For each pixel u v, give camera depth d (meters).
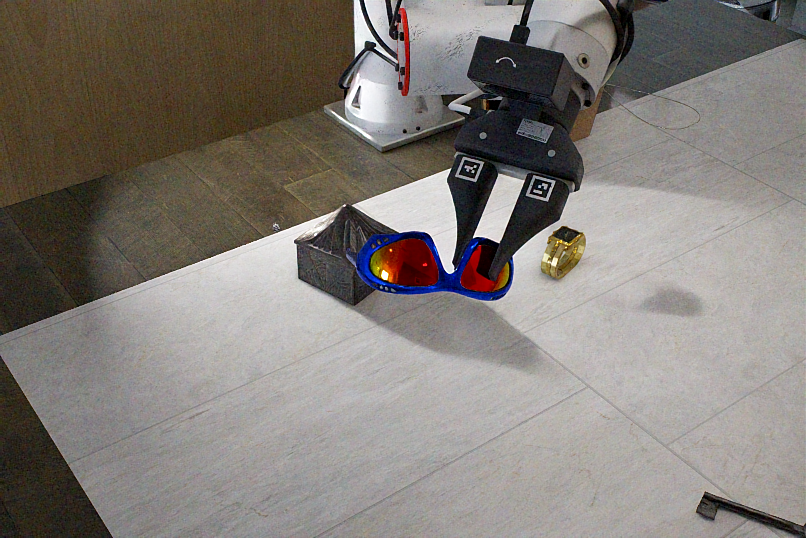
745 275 1.220
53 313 1.144
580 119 1.449
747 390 1.055
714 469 0.964
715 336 1.126
